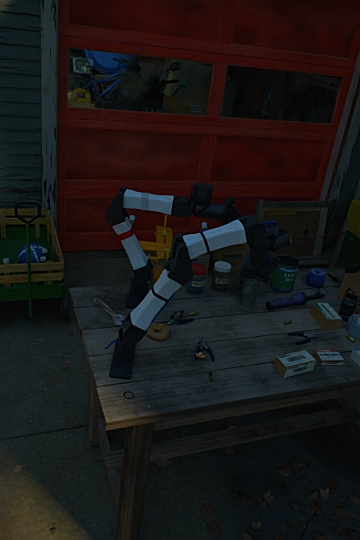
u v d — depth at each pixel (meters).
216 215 1.736
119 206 1.732
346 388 1.640
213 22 3.484
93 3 3.172
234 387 1.528
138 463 1.537
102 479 2.098
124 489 1.605
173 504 2.033
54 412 2.405
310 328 1.890
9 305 2.940
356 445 2.459
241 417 2.534
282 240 1.453
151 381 1.505
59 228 3.824
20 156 3.358
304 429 2.256
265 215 4.042
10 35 2.993
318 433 2.500
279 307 1.990
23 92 3.172
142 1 3.264
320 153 4.332
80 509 1.961
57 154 3.546
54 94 3.215
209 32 3.508
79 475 2.102
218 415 1.573
